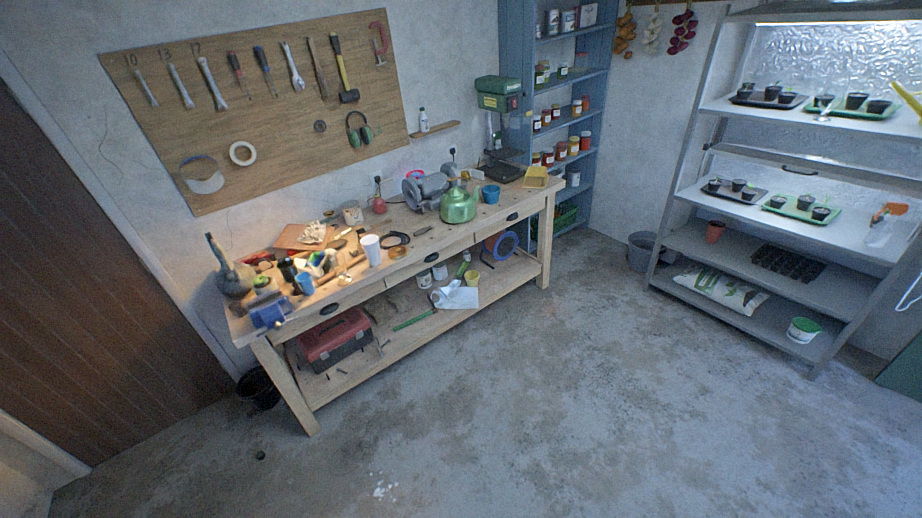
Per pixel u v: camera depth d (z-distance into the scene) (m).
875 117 1.460
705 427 1.826
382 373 2.338
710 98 2.163
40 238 1.508
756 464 1.669
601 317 2.484
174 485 1.926
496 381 2.187
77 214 1.540
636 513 1.577
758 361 2.078
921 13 1.206
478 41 2.236
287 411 2.200
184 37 1.483
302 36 1.696
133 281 1.764
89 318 1.729
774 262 1.999
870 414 1.779
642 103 2.502
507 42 2.250
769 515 1.515
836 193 1.861
